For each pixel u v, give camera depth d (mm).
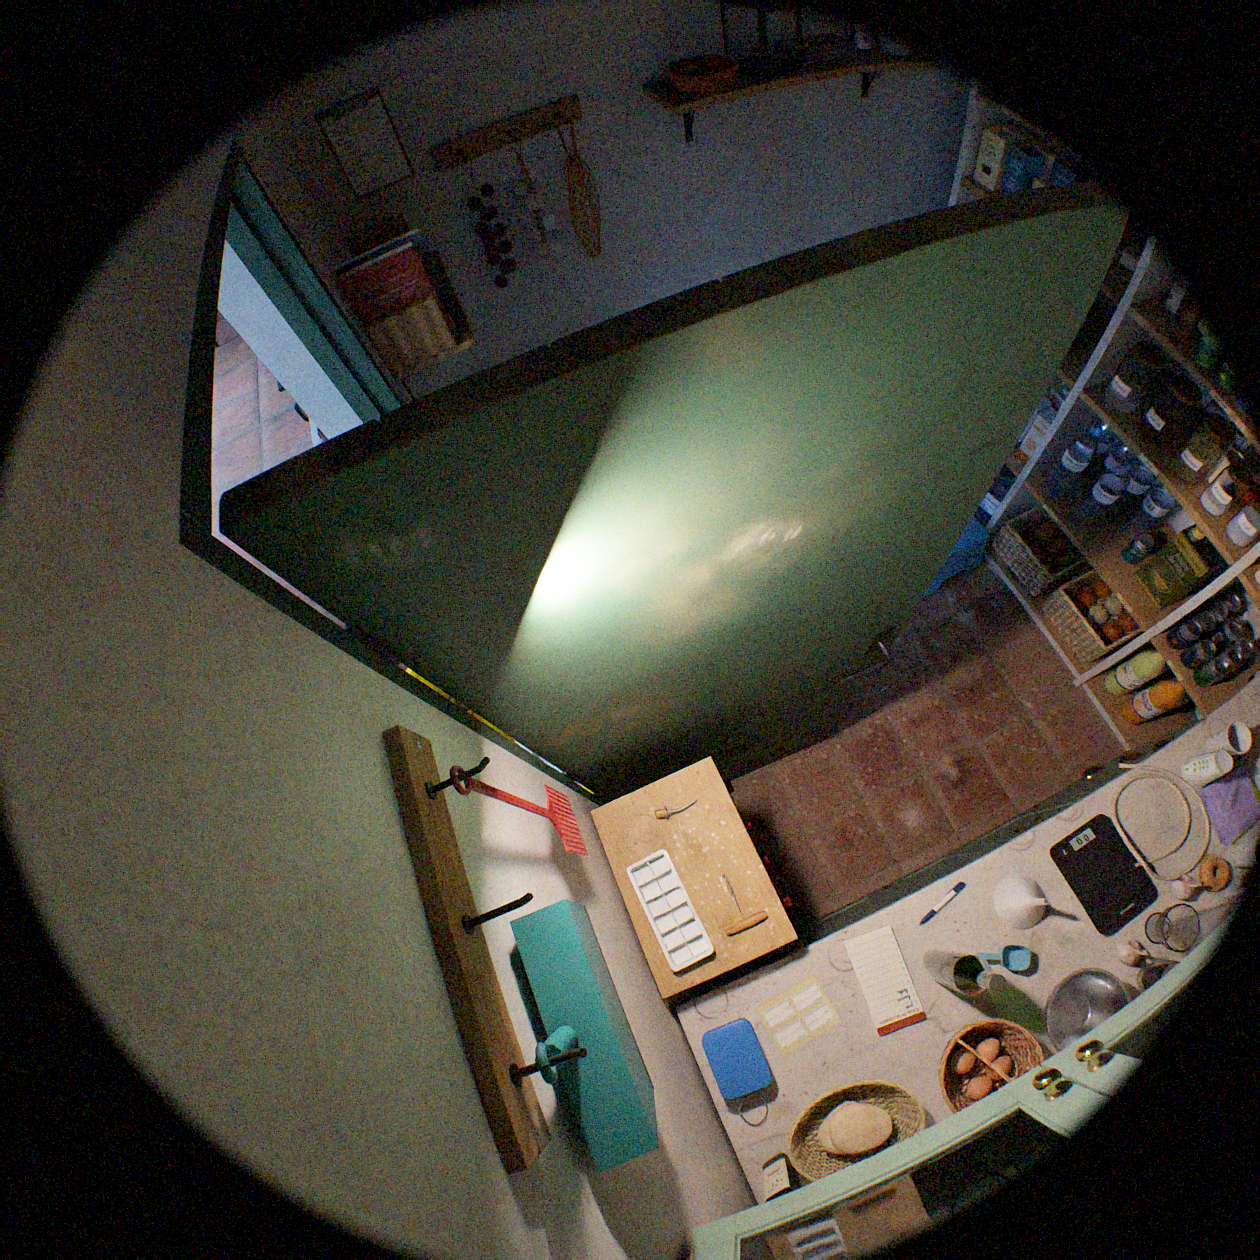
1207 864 1061
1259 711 1176
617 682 910
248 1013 235
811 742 2140
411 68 1090
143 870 217
